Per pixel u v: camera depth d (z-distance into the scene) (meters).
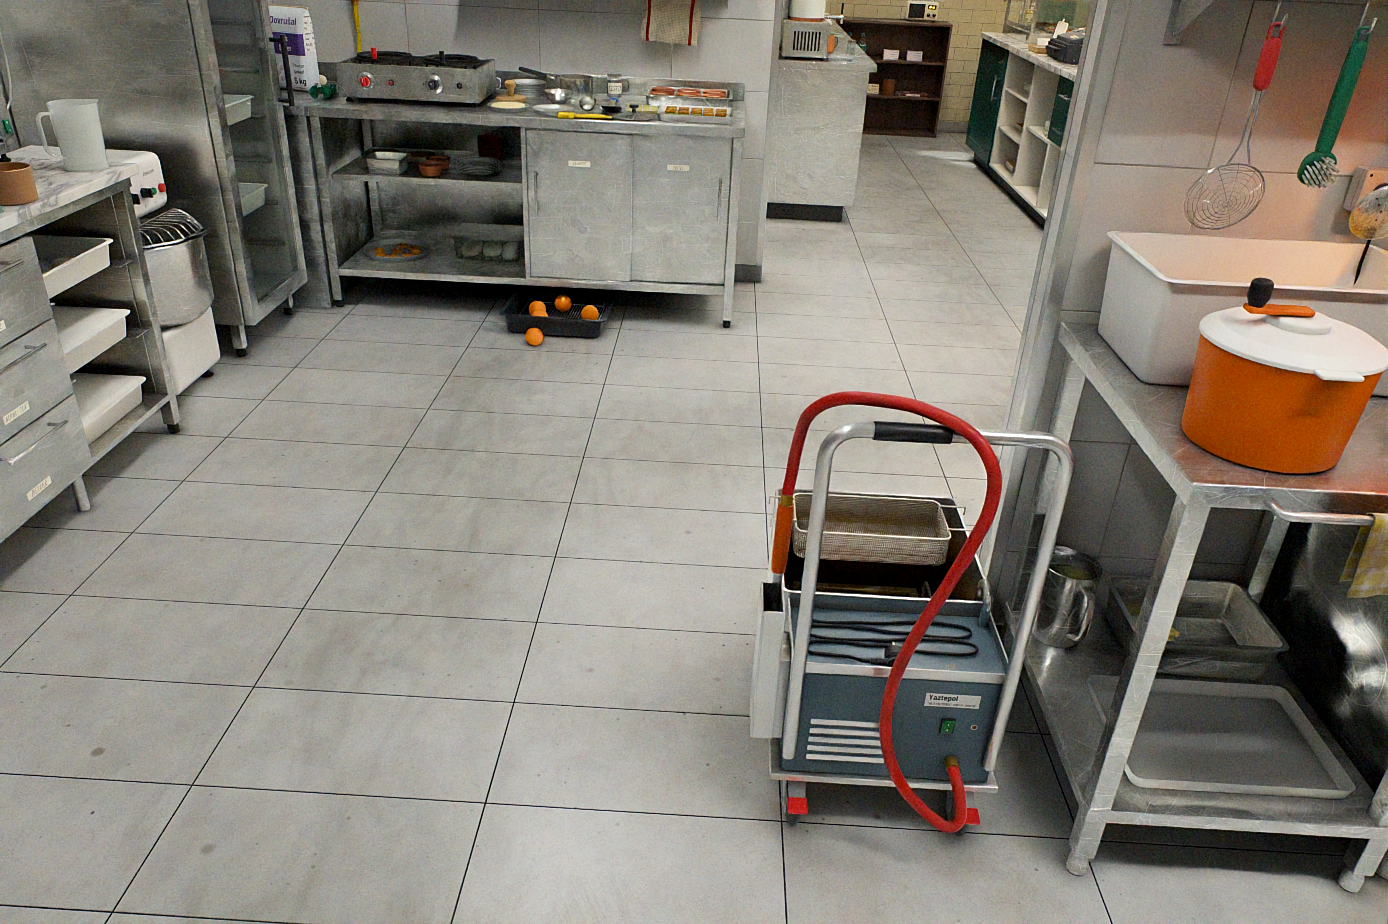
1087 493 2.338
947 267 5.469
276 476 3.198
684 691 2.389
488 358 4.105
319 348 4.124
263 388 3.766
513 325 4.333
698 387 3.937
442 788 2.095
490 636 2.539
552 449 3.434
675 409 3.753
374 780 2.107
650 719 2.301
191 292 3.465
